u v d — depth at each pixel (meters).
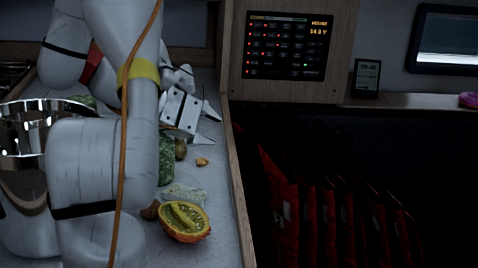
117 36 0.499
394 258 1.255
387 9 1.807
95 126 0.454
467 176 1.584
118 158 0.439
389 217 1.130
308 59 1.443
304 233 1.181
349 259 1.219
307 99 1.508
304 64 1.453
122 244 0.497
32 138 0.854
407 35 1.856
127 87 0.489
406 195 1.600
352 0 1.382
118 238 0.501
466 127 1.520
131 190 0.445
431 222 1.644
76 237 0.470
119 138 0.447
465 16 1.808
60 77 0.736
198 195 0.954
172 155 0.995
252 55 1.426
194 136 0.878
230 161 1.078
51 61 0.724
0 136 0.816
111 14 0.502
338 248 1.227
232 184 0.996
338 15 1.399
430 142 1.526
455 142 1.534
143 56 0.492
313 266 1.230
